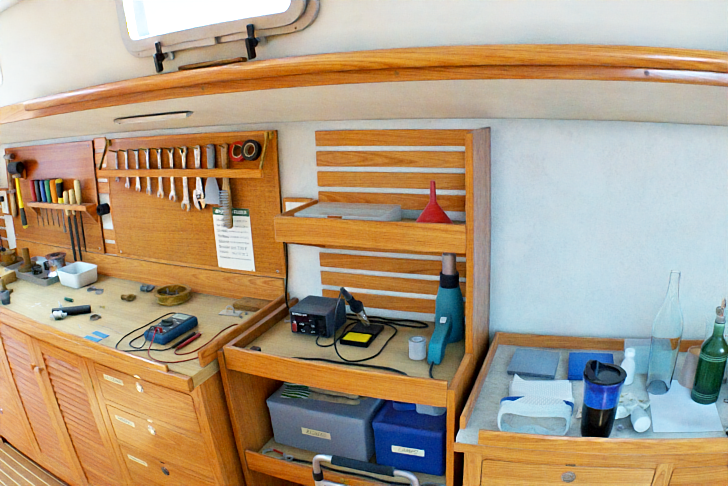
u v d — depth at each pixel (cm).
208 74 98.5
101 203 190.7
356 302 139.2
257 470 136.2
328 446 142.0
